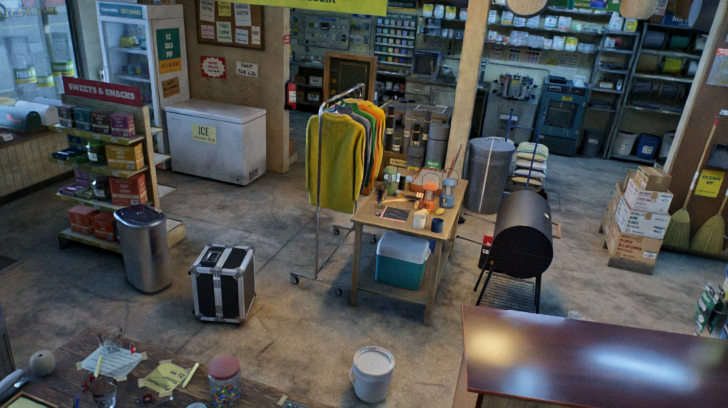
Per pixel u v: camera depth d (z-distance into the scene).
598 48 7.441
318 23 8.850
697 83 4.412
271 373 3.095
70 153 4.043
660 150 7.695
